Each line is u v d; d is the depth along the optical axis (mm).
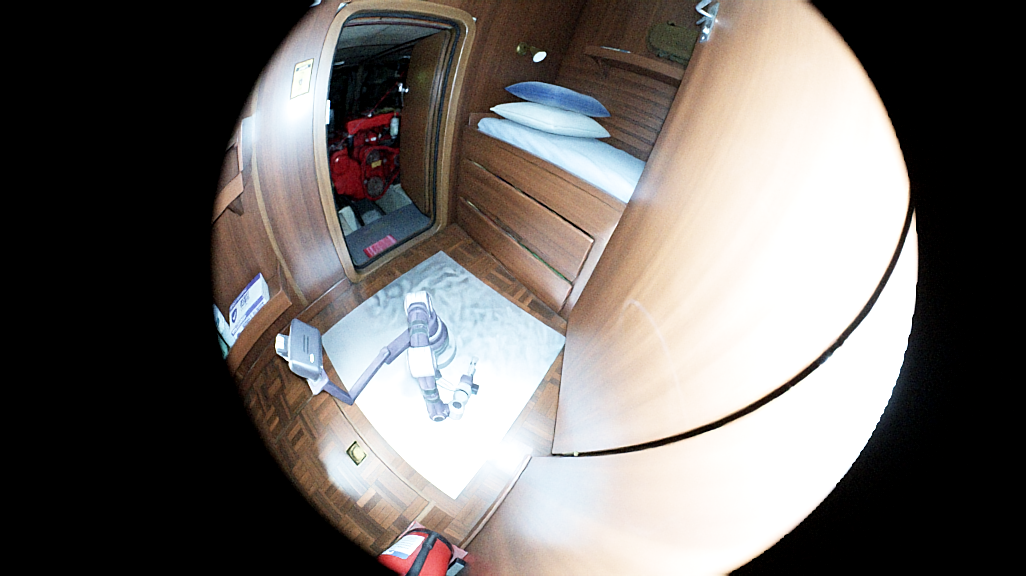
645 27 755
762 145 127
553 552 68
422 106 782
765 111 117
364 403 384
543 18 733
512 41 728
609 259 511
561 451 362
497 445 485
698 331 173
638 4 671
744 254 143
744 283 136
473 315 796
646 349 248
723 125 187
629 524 65
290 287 340
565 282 824
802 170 85
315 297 474
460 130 868
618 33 859
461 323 752
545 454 502
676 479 76
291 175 248
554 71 1164
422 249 971
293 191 278
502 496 325
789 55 57
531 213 789
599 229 676
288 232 300
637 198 436
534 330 836
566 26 907
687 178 260
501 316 836
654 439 161
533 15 672
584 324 545
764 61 96
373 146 1129
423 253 955
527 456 444
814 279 72
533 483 276
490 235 992
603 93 1110
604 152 901
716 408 115
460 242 1098
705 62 219
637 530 55
